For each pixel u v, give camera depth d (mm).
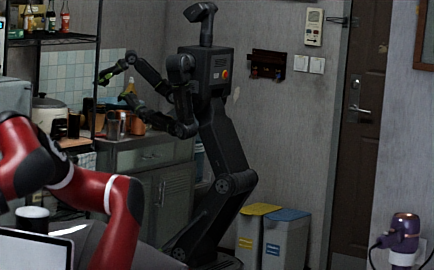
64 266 2813
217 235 5939
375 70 6217
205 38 5686
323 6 6336
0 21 5045
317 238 6499
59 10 6062
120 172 5844
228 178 5587
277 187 6602
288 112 6516
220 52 5680
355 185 6348
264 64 6550
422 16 3376
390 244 3243
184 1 6805
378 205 3533
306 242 6438
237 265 5865
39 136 2702
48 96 6093
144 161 6010
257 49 6564
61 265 2815
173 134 5689
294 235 6303
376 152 6259
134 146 5912
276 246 6262
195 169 6437
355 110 6227
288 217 6275
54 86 6122
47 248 2823
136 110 5881
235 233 6780
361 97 6274
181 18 6828
